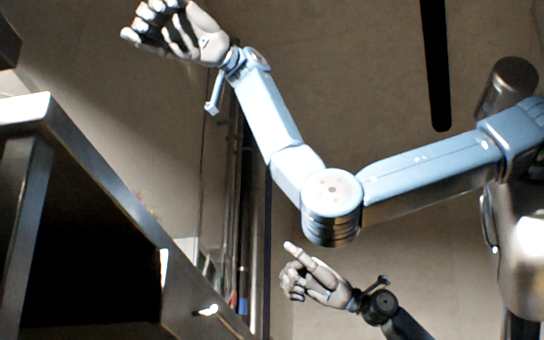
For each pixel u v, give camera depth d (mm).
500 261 1469
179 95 3273
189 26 1444
